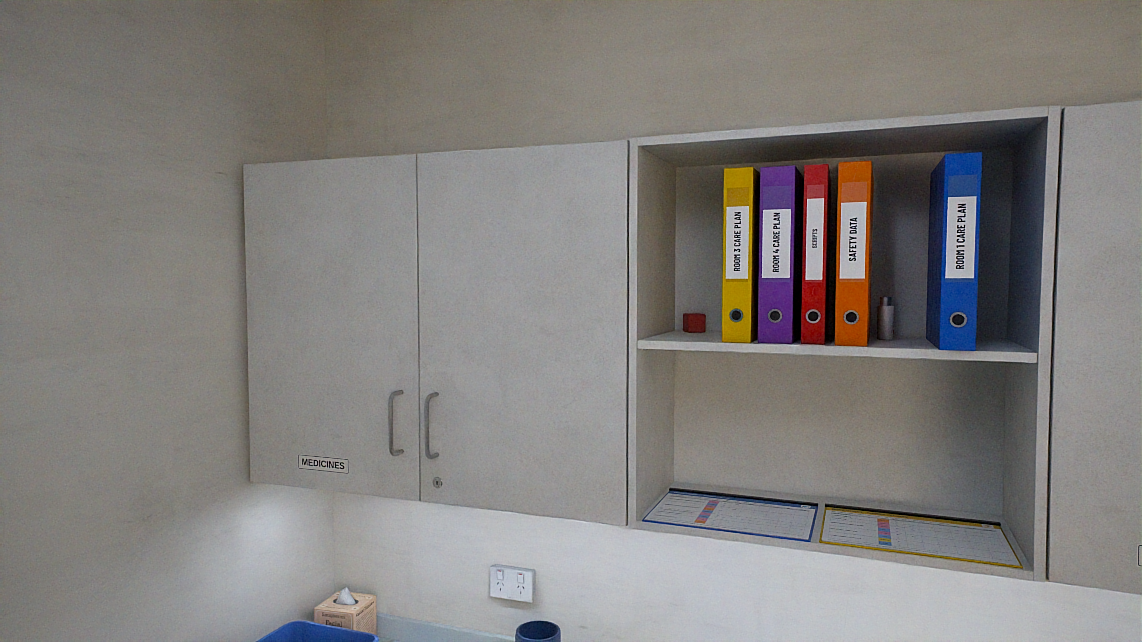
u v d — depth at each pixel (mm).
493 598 1961
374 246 1656
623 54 1766
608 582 1845
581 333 1493
